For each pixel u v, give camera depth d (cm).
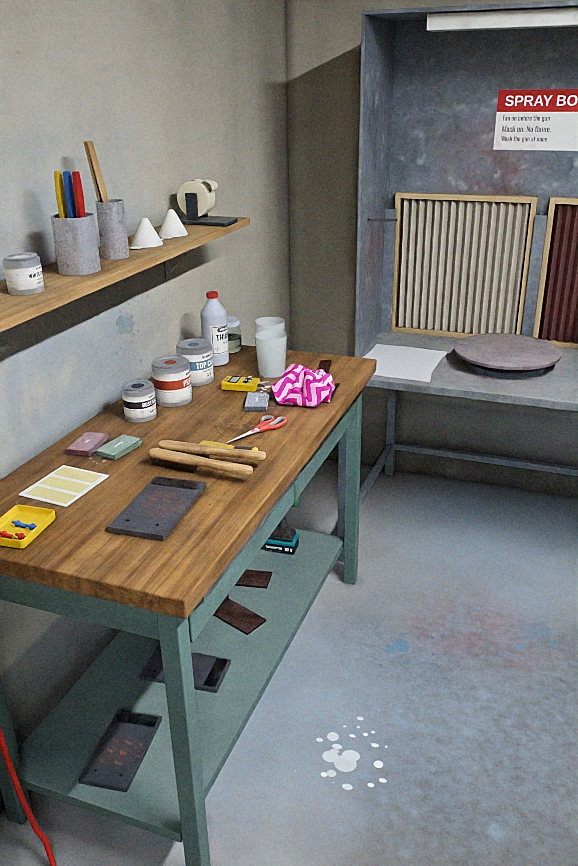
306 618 275.2
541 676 246.9
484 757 218.1
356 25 301.6
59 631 218.2
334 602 283.3
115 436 206.5
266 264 325.7
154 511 167.7
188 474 186.0
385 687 243.6
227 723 207.8
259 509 171.8
